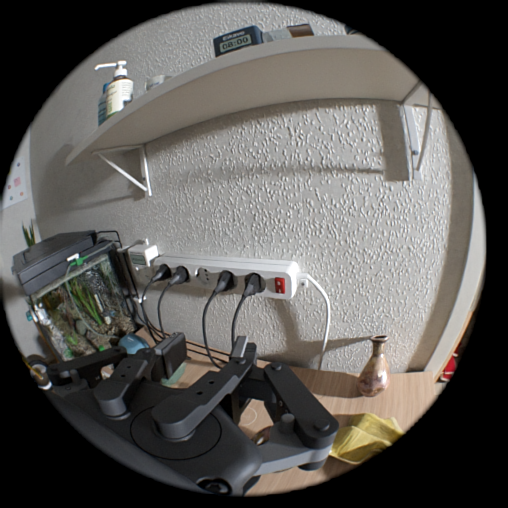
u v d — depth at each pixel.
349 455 0.195
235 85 0.199
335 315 0.379
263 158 0.338
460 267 0.231
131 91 0.287
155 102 0.202
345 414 0.292
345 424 0.270
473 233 0.193
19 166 0.965
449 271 0.246
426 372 0.293
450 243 0.234
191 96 0.212
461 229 0.215
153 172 0.447
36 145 0.873
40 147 0.822
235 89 0.212
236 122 0.332
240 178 0.368
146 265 0.505
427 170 0.222
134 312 0.715
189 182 0.415
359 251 0.321
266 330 0.464
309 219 0.342
